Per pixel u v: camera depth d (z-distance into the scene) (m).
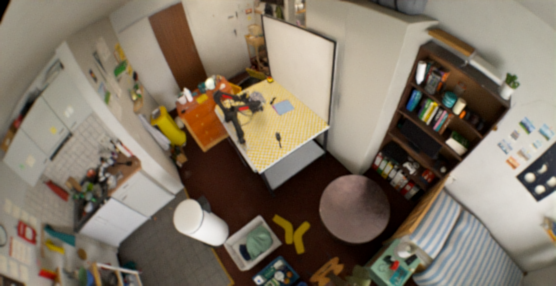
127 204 1.573
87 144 1.158
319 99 1.987
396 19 0.932
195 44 2.741
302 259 1.965
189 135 2.900
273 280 1.748
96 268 0.822
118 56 1.446
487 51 0.963
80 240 0.945
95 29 0.795
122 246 1.684
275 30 1.831
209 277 1.740
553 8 0.180
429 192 2.040
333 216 1.895
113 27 1.326
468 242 1.592
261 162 1.825
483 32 0.901
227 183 2.448
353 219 1.882
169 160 2.322
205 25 2.604
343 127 2.092
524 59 0.743
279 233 2.127
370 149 2.047
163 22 1.977
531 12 0.501
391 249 1.618
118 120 1.168
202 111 2.269
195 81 3.224
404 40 0.992
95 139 1.243
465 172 1.725
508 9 0.634
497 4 0.677
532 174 1.041
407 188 2.218
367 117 1.697
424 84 1.451
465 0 0.849
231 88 2.375
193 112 2.169
